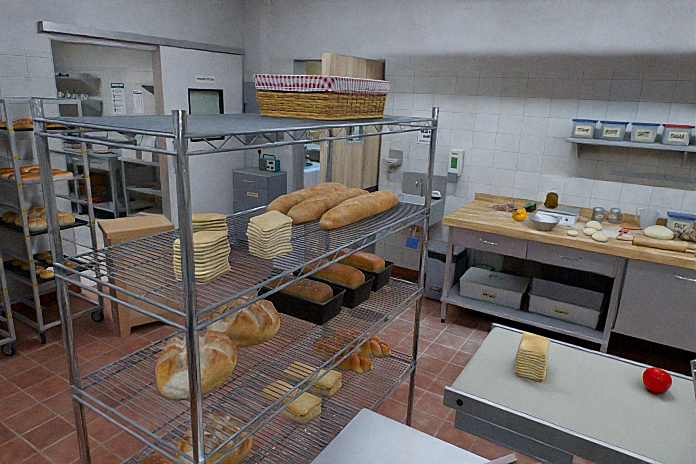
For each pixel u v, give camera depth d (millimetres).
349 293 1716
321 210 1611
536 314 3602
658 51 3348
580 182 3793
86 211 6833
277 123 1180
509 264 4240
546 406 1423
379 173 4735
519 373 1563
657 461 1215
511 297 3672
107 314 3810
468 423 1469
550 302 3541
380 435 1303
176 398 1177
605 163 3671
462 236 3601
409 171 4548
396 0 4266
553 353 1723
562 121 3766
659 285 2980
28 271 3437
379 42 4438
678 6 3237
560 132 3791
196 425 978
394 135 4562
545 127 3841
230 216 1633
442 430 2636
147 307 3540
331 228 1496
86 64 6903
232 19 5096
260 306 1461
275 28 5022
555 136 3817
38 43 3563
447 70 4160
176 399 1177
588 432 1318
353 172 4353
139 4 4181
